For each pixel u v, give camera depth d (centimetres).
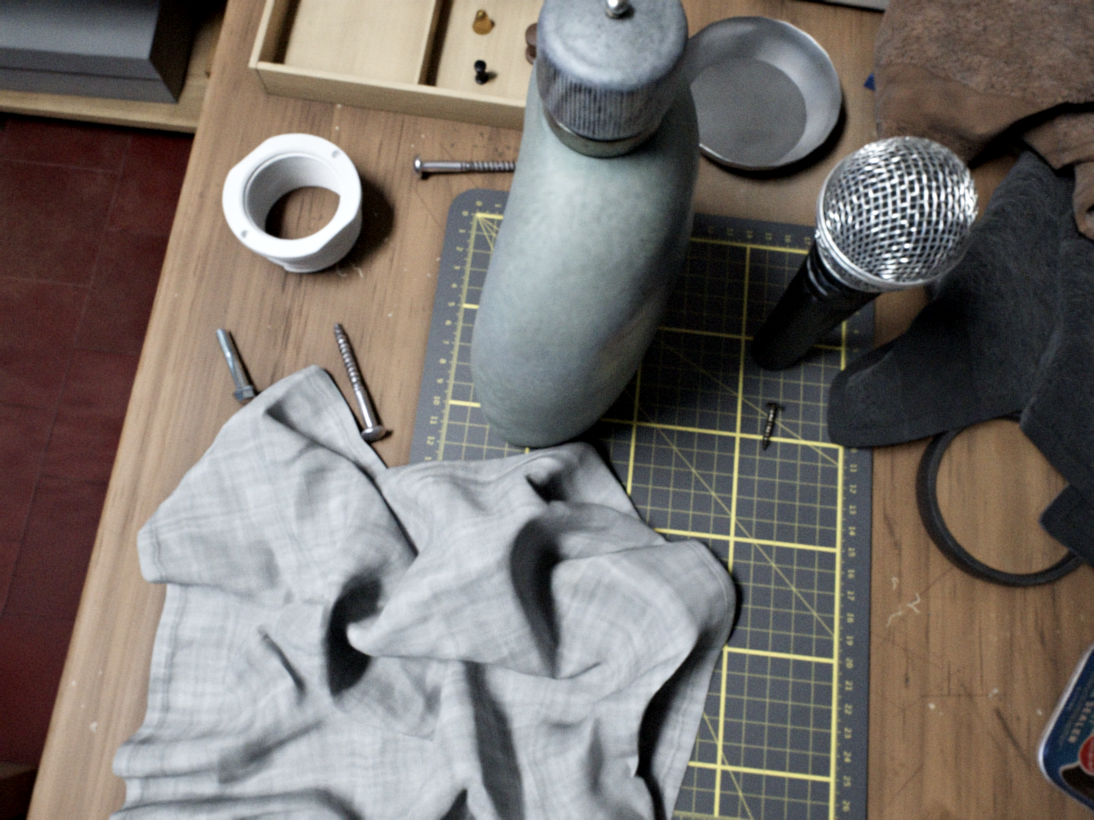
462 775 31.0
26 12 118.1
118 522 38.0
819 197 27.1
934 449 38.5
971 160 42.0
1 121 132.8
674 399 39.8
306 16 44.5
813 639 37.2
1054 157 40.1
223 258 41.3
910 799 36.0
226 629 36.8
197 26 131.3
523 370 26.5
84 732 35.8
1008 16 41.4
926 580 38.3
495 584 32.1
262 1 45.1
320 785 35.2
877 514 39.0
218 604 37.0
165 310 40.6
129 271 128.3
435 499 34.0
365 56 43.9
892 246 25.4
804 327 34.0
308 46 44.0
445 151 43.1
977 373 38.4
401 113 43.6
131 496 38.3
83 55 117.1
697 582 34.8
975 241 39.2
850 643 37.2
